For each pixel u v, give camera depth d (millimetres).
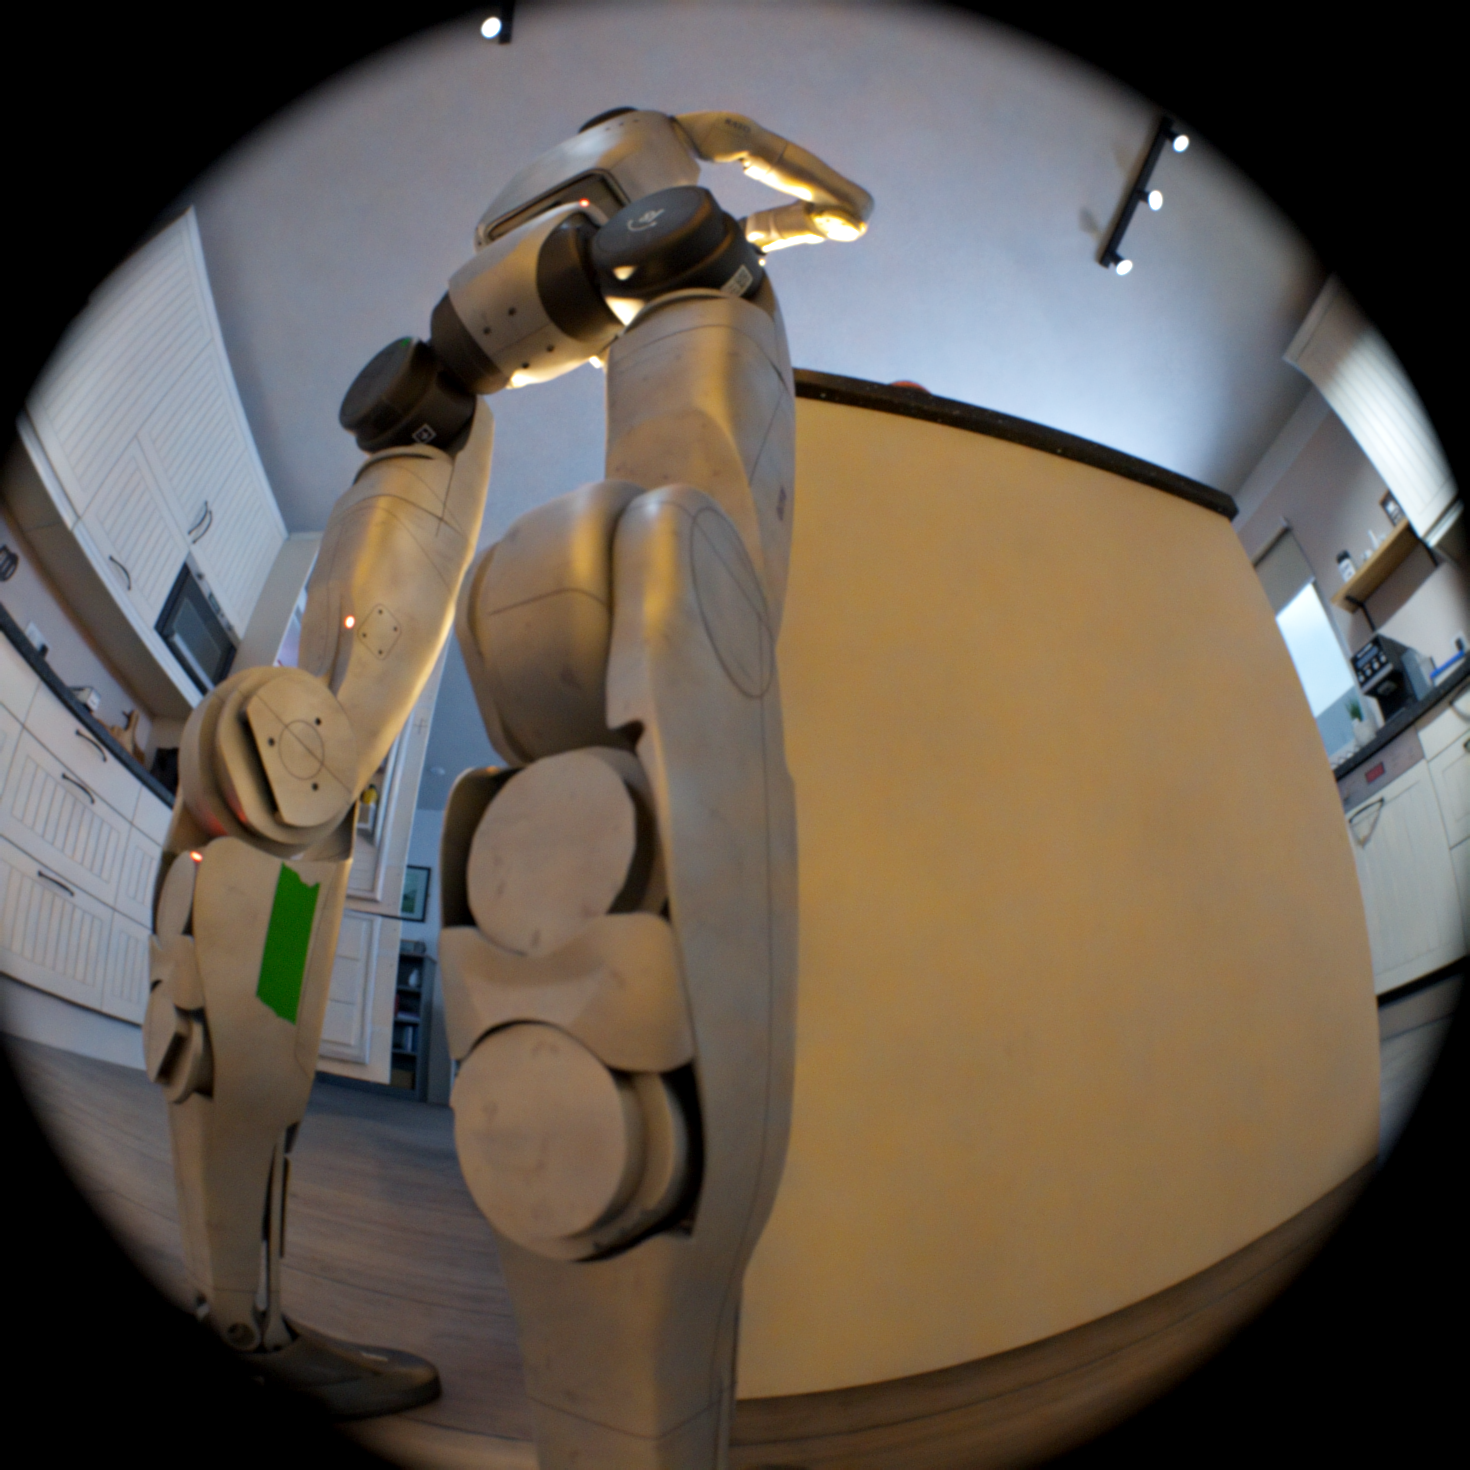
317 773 305
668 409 284
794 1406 278
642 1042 134
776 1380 302
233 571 2367
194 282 1467
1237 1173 382
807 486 632
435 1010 5274
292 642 2937
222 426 2014
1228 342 1901
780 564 285
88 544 1371
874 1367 310
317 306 1901
